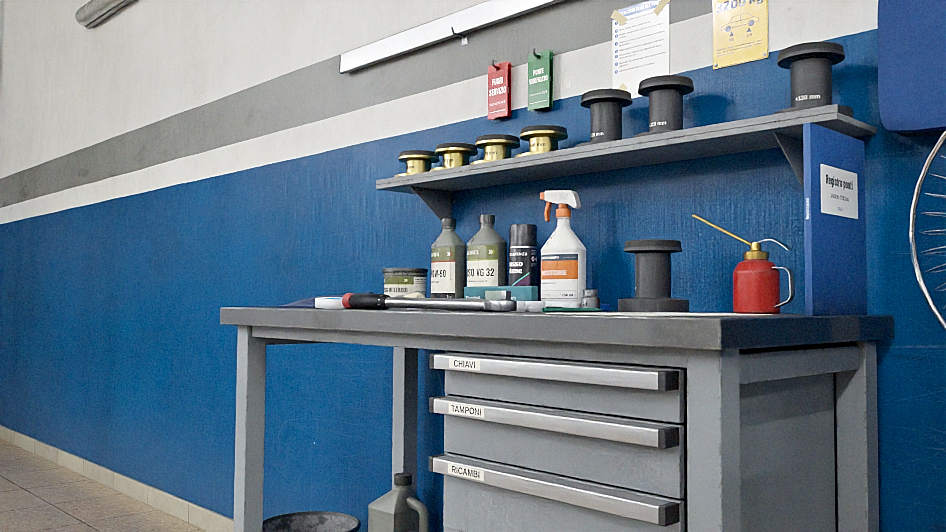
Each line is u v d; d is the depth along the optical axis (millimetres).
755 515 1208
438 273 2101
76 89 4516
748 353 1121
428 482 2290
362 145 2578
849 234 1369
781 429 1273
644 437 1100
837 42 1519
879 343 1445
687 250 1729
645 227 1806
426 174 2086
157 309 3636
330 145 2706
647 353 1136
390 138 2476
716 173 1687
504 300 1389
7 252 5352
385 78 2506
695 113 1728
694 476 1066
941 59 1323
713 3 1705
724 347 1014
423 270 2176
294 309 1711
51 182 4762
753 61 1638
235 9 3220
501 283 1976
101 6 4054
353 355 2568
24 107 5206
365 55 2533
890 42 1376
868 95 1475
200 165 3387
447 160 2108
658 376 1087
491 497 1348
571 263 1801
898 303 1425
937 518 1368
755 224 1621
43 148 4895
